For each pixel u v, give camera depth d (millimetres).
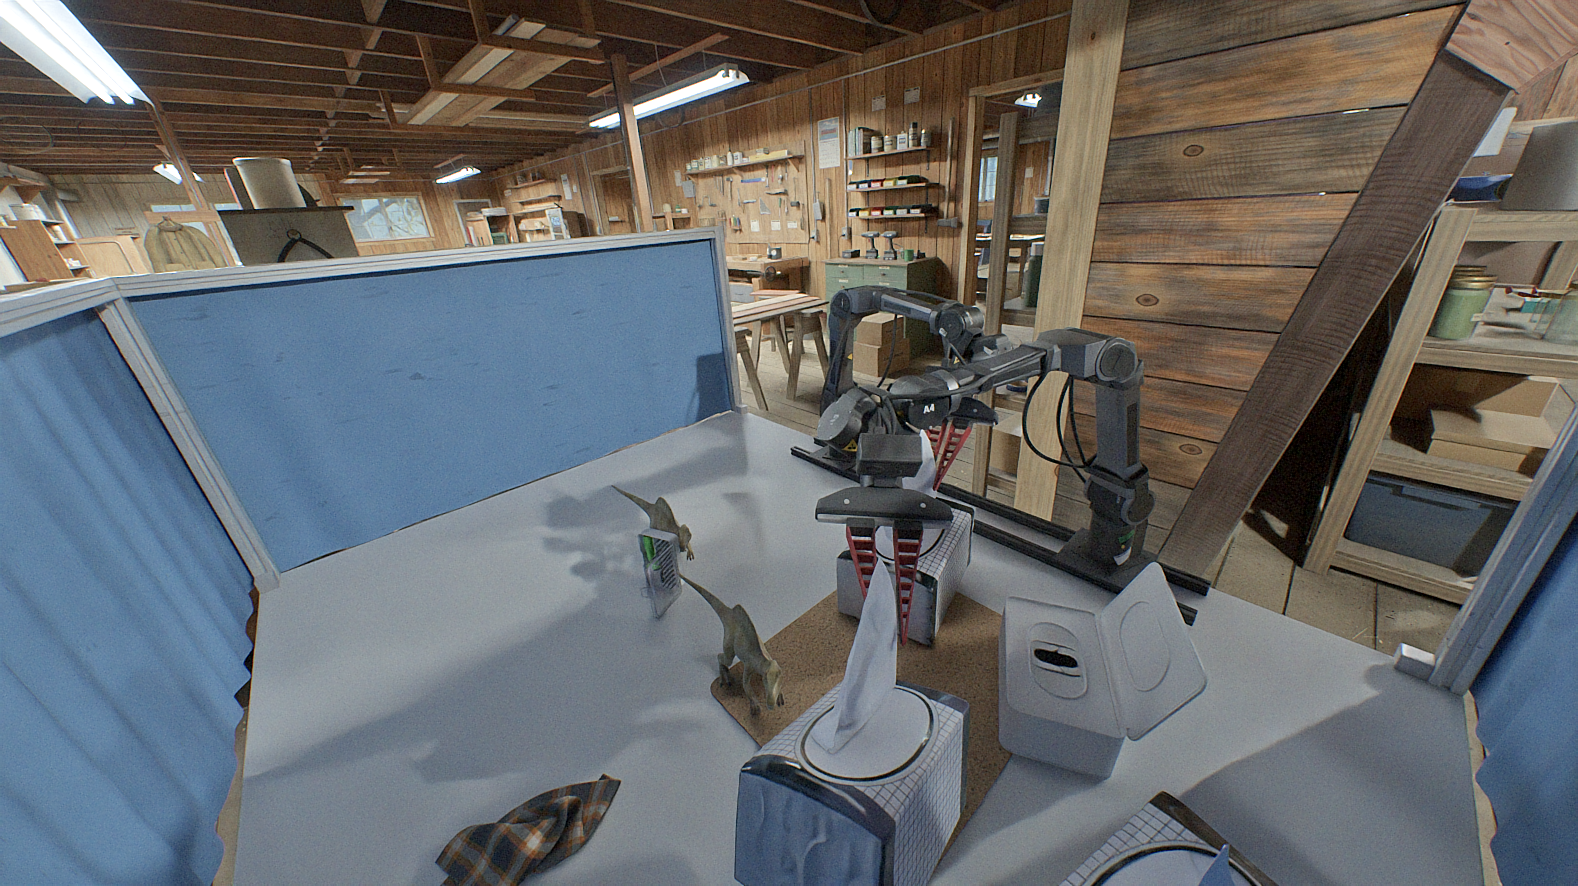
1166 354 1534
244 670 776
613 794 587
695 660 764
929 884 497
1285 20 1169
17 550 458
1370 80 1110
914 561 541
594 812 566
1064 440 1838
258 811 599
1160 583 616
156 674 571
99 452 636
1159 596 607
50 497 525
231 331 905
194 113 5067
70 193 8293
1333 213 1208
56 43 2541
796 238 5769
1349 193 1182
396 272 1045
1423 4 1034
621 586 927
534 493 1267
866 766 388
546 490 1278
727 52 4279
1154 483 1668
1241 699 655
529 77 3563
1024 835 530
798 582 909
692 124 6476
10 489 472
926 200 4520
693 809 573
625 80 4159
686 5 3359
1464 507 1649
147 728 537
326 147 7443
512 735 669
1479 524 1640
